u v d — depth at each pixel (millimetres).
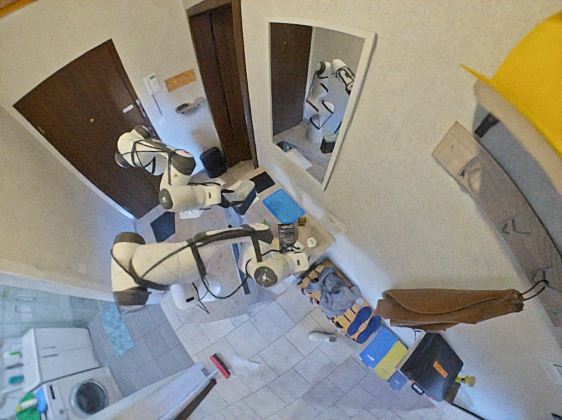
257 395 1097
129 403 381
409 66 258
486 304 243
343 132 541
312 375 1238
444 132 288
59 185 665
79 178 979
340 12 265
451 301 364
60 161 715
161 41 817
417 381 471
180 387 739
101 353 951
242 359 1293
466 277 387
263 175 1303
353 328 1079
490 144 200
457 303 337
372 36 258
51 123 485
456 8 94
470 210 312
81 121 717
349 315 1156
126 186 1517
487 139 202
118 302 256
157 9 567
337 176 730
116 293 259
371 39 266
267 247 536
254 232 498
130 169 1441
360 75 361
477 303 281
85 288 594
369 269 943
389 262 747
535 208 141
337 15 277
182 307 542
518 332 189
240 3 416
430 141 332
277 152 1040
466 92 191
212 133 2000
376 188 585
